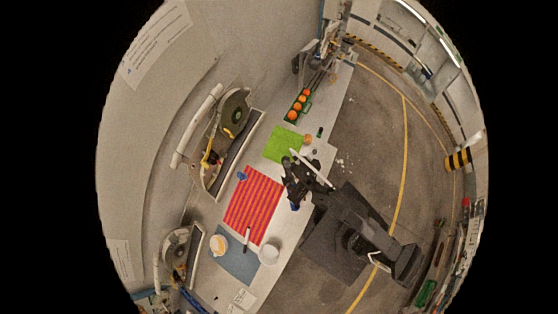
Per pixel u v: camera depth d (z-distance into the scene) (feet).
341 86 2.997
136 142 0.473
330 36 2.125
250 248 1.727
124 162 0.330
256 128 2.102
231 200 1.876
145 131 0.568
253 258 1.687
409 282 0.427
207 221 1.799
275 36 1.763
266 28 1.420
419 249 0.503
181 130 1.150
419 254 0.473
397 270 0.528
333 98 2.878
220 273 1.588
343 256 1.778
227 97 1.271
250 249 1.720
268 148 2.074
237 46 1.243
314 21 2.448
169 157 1.084
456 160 3.369
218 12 0.546
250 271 1.630
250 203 1.870
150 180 0.815
